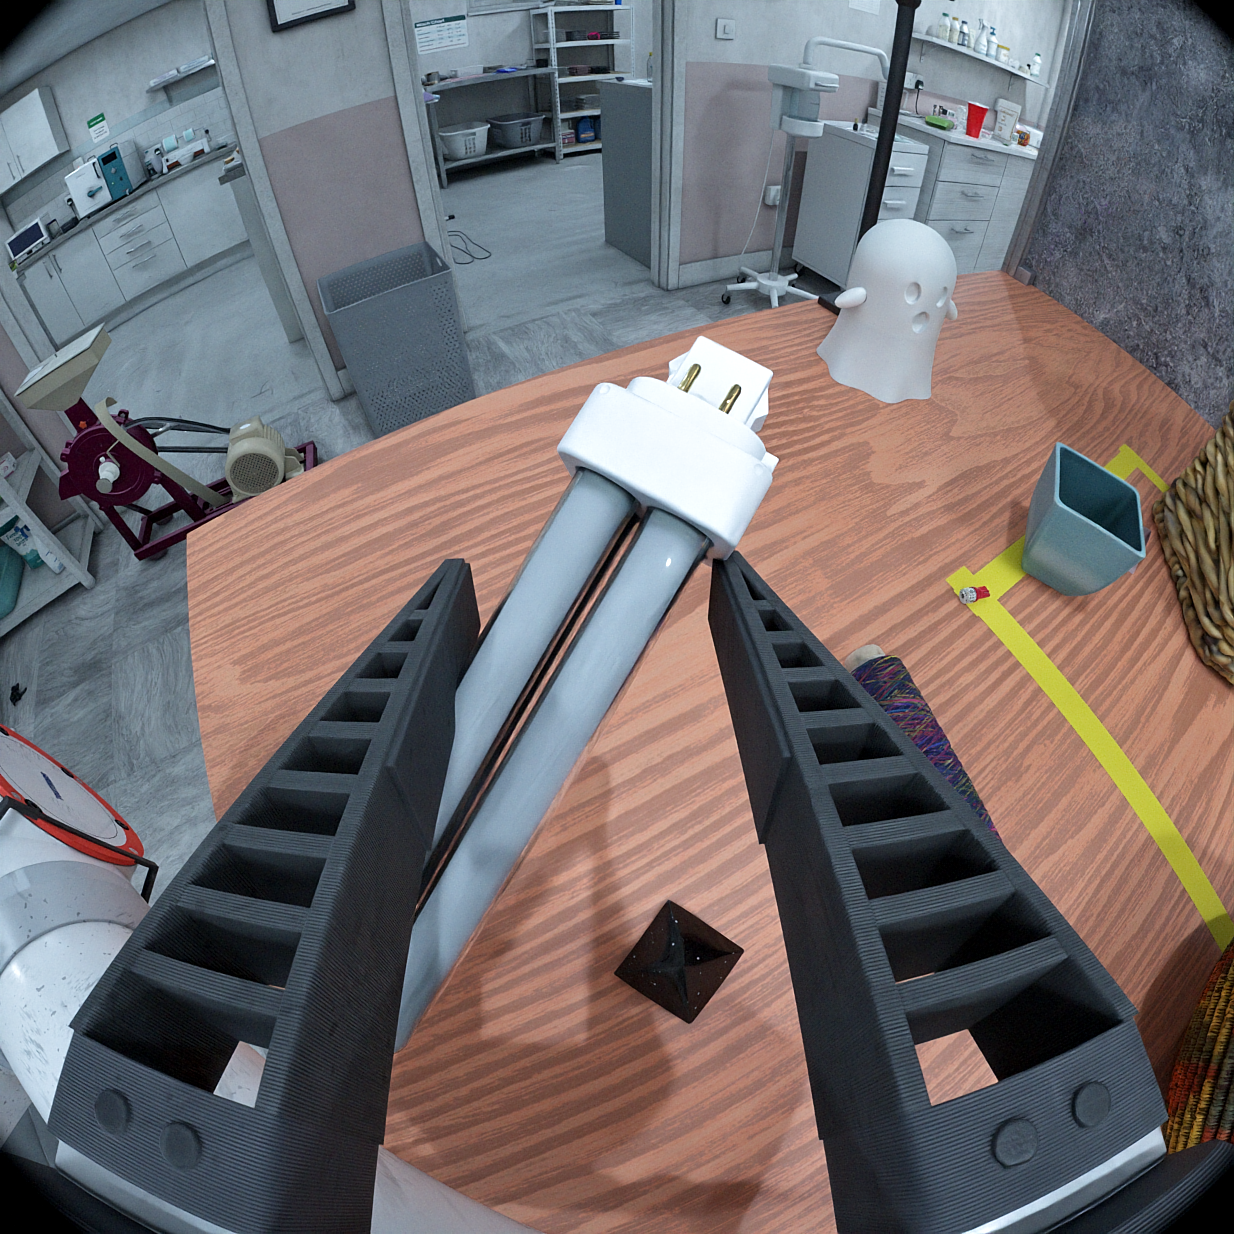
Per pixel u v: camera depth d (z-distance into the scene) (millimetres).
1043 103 2128
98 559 1572
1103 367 611
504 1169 197
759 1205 181
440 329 1599
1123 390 581
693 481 88
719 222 2182
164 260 2780
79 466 1160
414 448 488
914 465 469
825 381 538
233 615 391
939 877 57
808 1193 183
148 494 1748
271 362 2199
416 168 1454
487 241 2813
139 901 161
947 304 448
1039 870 274
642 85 1814
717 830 305
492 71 3209
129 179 2175
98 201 2117
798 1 1378
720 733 338
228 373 2193
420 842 73
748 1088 223
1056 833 286
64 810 166
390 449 489
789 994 251
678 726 341
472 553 418
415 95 1255
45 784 170
